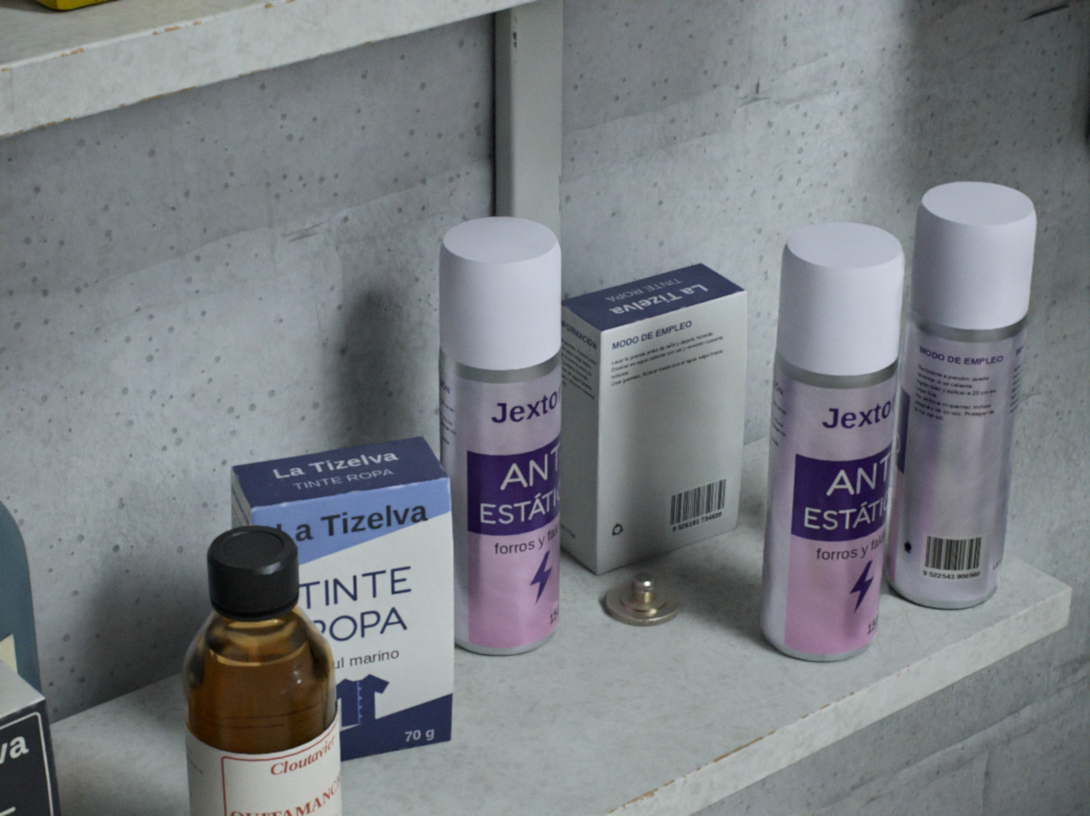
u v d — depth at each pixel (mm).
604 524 1008
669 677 957
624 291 998
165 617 964
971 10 1123
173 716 933
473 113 965
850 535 939
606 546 1014
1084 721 1414
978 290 933
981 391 952
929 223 933
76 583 930
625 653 971
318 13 675
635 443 999
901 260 902
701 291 998
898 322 912
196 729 823
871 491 934
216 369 934
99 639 947
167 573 956
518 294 897
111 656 954
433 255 979
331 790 810
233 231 914
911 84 1118
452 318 909
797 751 938
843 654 964
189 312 916
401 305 978
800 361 911
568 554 1034
